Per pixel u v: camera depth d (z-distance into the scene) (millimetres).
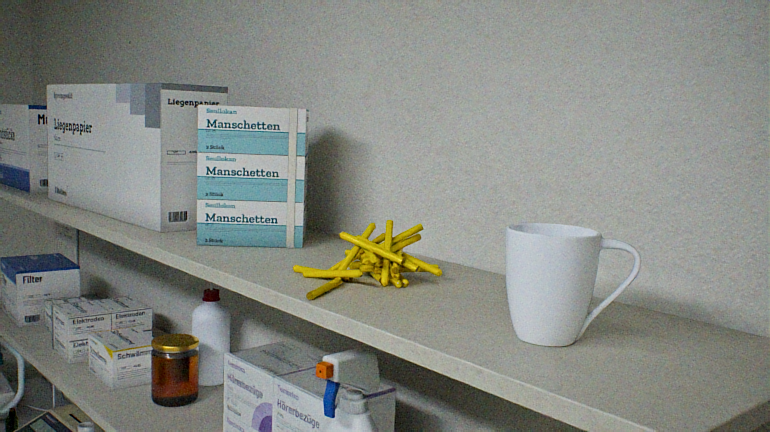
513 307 702
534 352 674
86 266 2260
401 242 955
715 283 799
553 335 685
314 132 1336
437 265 971
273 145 1127
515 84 989
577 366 639
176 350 1359
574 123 923
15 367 2654
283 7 1390
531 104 971
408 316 779
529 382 595
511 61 992
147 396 1427
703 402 566
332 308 799
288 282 914
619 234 883
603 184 896
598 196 902
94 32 2115
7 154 1834
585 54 906
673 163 828
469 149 1057
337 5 1268
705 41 793
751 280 770
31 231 2634
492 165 1026
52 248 2501
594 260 680
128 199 1324
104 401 1394
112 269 2101
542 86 956
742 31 763
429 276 983
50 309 1777
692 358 674
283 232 1144
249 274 949
